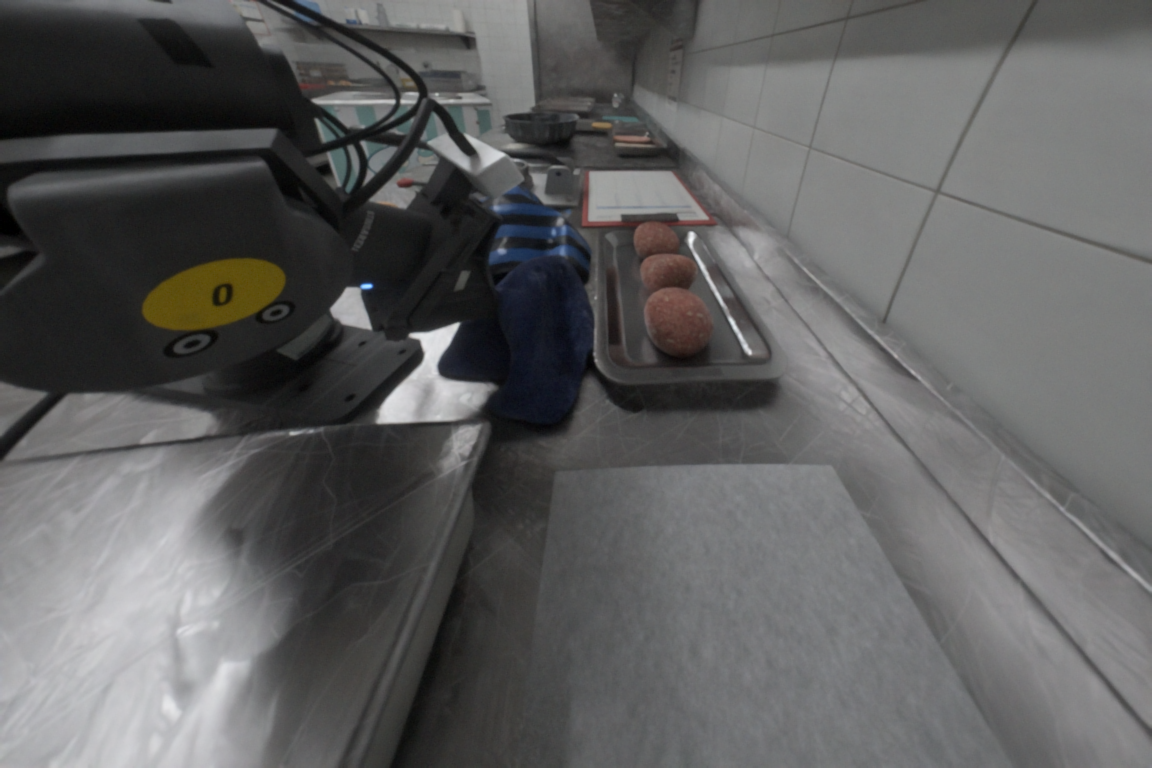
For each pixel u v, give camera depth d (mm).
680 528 195
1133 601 162
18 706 118
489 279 265
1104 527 172
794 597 178
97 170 107
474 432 169
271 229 114
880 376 261
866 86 316
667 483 213
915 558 197
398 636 119
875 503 215
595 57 2646
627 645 164
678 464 225
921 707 159
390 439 167
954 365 245
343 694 112
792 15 440
